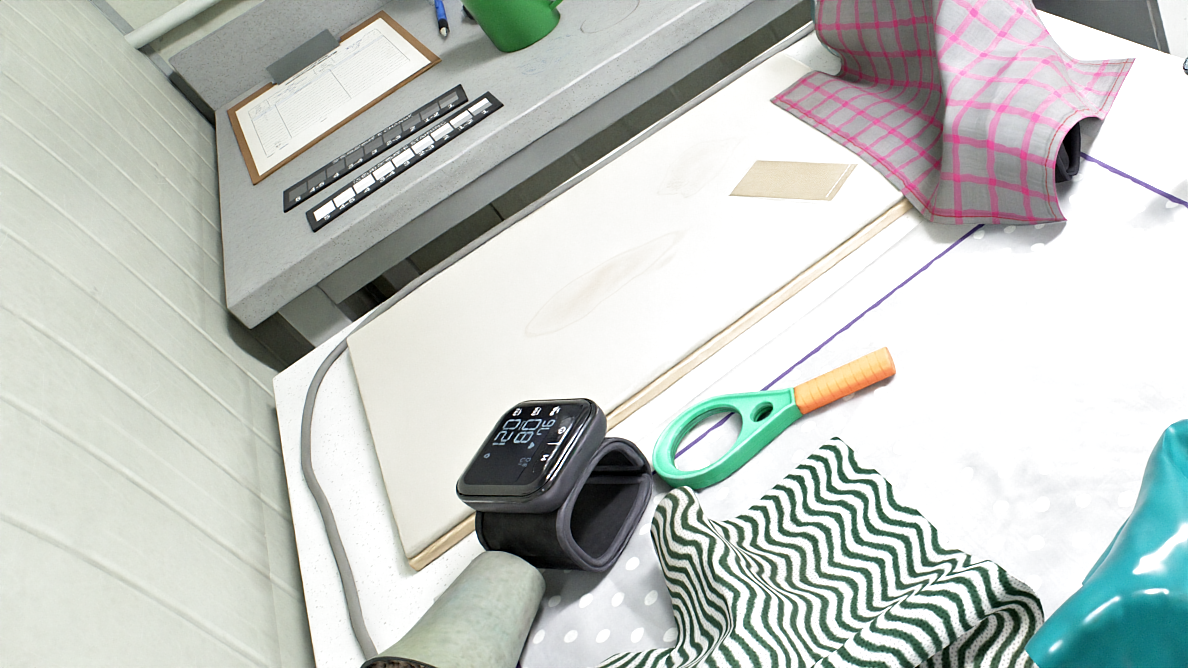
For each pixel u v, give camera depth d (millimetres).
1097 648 381
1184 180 647
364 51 1260
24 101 858
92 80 1040
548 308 767
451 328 793
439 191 945
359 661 594
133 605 526
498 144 958
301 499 729
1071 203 668
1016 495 517
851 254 715
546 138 1013
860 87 865
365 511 693
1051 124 620
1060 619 374
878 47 841
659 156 881
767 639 454
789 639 463
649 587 556
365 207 928
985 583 446
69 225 765
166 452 664
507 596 533
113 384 663
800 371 640
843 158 778
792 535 546
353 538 677
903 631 445
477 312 797
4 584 467
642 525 591
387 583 634
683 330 690
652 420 660
